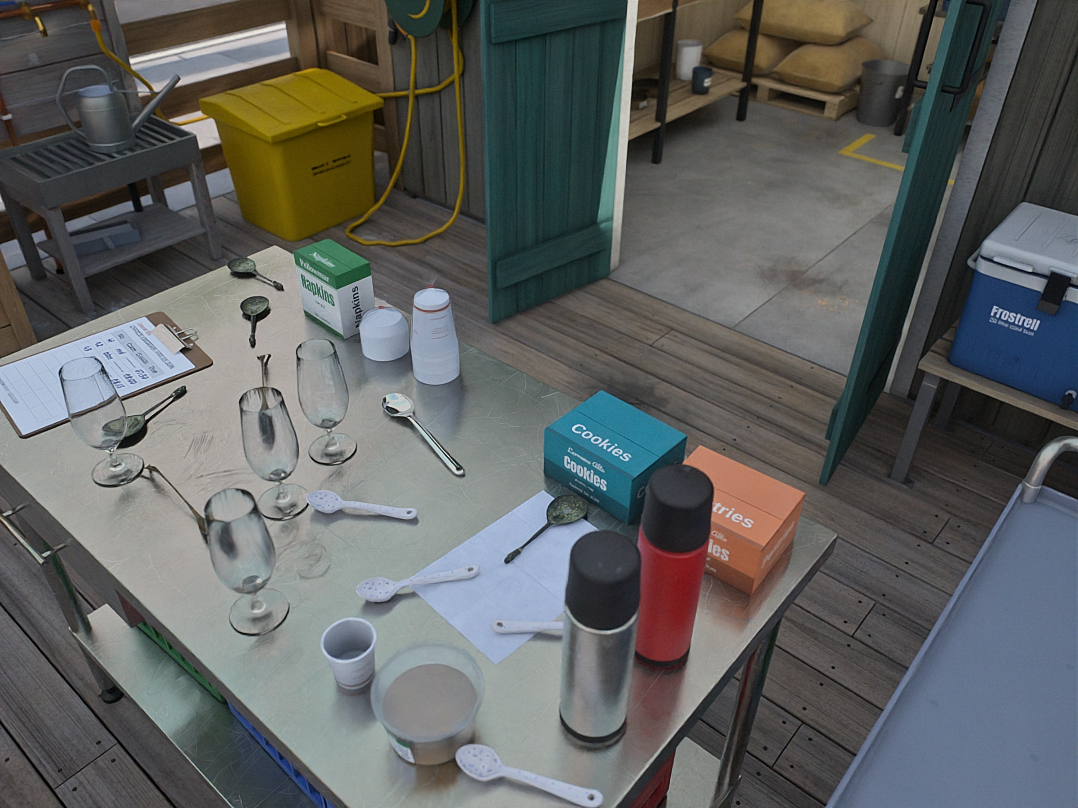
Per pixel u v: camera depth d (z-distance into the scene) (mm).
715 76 4944
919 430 2455
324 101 3651
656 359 3082
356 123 3704
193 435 1376
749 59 4787
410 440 1374
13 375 1489
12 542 2352
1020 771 957
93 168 3068
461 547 1195
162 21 3525
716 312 3339
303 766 949
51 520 1249
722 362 3074
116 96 3153
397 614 1103
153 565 1162
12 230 3409
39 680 2014
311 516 1238
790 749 1902
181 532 1210
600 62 2956
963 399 2782
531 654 1058
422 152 3946
